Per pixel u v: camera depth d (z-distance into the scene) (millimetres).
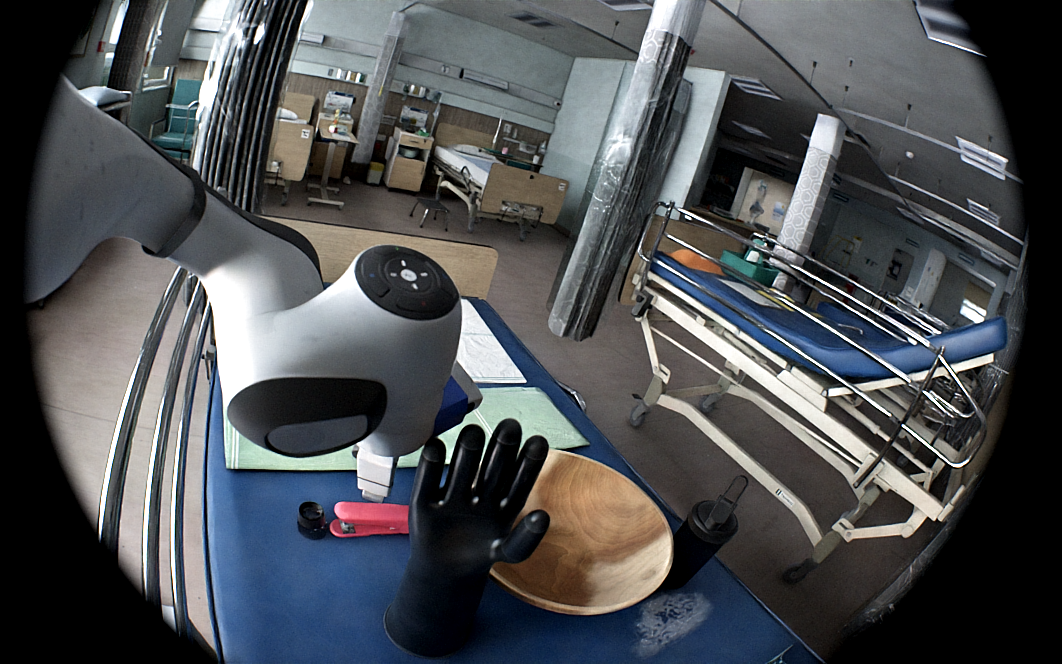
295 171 3832
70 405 1024
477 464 348
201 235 255
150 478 384
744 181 13823
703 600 602
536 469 355
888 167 4643
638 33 4337
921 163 3538
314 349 249
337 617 430
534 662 445
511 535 349
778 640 494
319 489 640
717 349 1978
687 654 480
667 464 2196
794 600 1292
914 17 1343
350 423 267
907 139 3172
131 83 2345
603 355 3288
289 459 661
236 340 247
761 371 1757
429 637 399
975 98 1534
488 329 1416
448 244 1611
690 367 3518
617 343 3571
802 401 1557
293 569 475
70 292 1573
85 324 1465
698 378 3355
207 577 385
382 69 5376
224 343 251
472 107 6573
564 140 7033
